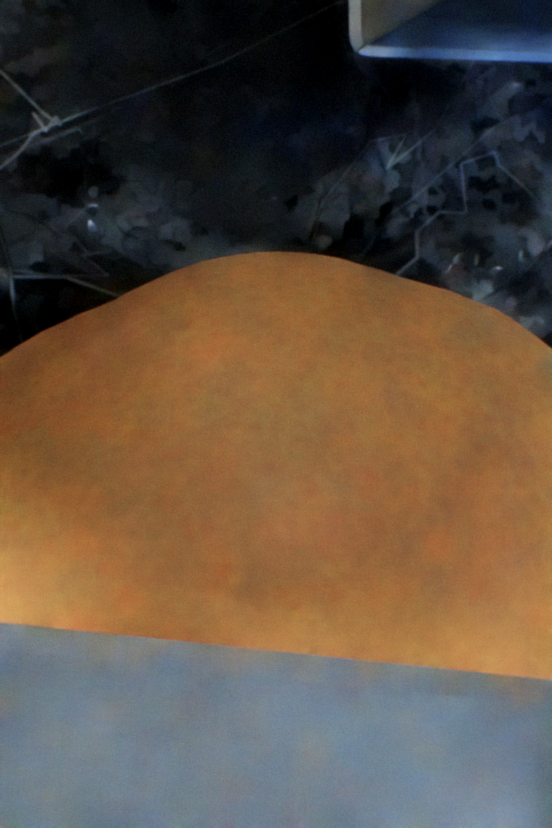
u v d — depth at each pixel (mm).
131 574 86
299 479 87
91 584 87
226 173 137
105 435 91
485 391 95
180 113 135
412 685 63
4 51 131
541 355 103
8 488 92
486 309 107
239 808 50
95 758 53
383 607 86
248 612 85
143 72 134
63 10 132
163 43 135
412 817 51
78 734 54
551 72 144
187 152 136
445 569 87
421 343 96
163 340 95
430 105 142
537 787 54
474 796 53
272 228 139
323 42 138
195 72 135
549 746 58
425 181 142
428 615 87
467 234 144
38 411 95
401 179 141
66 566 87
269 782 52
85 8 132
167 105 135
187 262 137
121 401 92
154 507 87
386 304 100
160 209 136
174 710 57
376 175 141
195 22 135
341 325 96
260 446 88
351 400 90
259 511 86
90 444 91
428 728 58
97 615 86
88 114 133
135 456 89
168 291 101
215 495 87
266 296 98
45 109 132
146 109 135
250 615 85
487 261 144
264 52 137
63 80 132
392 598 86
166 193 136
